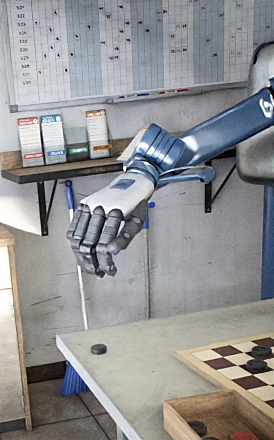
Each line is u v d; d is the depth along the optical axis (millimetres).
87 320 2512
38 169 2230
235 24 2386
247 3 2370
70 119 2394
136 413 854
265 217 1716
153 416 840
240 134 1420
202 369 946
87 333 1183
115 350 1085
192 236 2636
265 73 1568
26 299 2582
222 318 1182
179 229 2616
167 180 1086
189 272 2685
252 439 732
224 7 2359
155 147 1092
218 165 2562
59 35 2279
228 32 2390
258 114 1399
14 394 2222
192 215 2608
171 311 2725
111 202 1009
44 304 2604
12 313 2128
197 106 2471
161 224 2594
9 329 2144
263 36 2420
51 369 2690
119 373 989
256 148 1609
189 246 2648
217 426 787
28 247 2516
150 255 2627
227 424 789
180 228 2615
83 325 2666
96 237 1009
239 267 2723
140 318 2707
